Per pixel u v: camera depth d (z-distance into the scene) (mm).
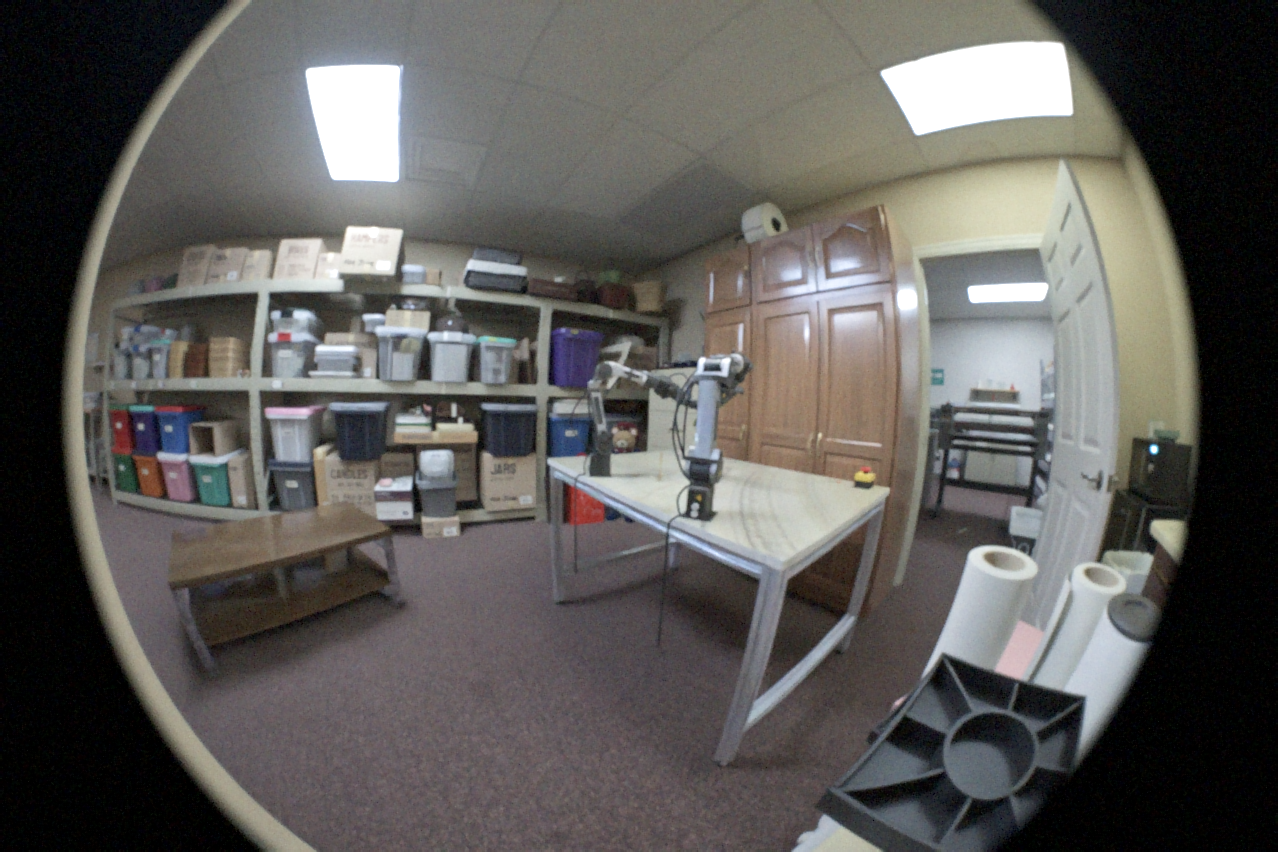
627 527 2920
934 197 1352
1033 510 1373
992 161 907
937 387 4327
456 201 2311
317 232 2218
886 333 1319
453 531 2377
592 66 1115
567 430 3102
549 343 3086
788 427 1814
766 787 563
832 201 2018
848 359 1502
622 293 3170
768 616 647
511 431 2684
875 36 597
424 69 928
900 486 1376
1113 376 279
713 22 801
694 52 998
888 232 1256
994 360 3391
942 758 62
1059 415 781
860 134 1280
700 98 1313
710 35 879
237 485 1502
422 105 1182
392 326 2219
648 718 922
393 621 1234
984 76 422
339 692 683
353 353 2171
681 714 938
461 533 2457
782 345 1846
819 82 1010
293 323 1774
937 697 118
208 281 1169
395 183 1869
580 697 1015
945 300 3370
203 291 1141
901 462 1343
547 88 1249
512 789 555
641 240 3233
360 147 1348
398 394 2908
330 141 1169
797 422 1764
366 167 1573
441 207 2365
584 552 2371
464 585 1723
